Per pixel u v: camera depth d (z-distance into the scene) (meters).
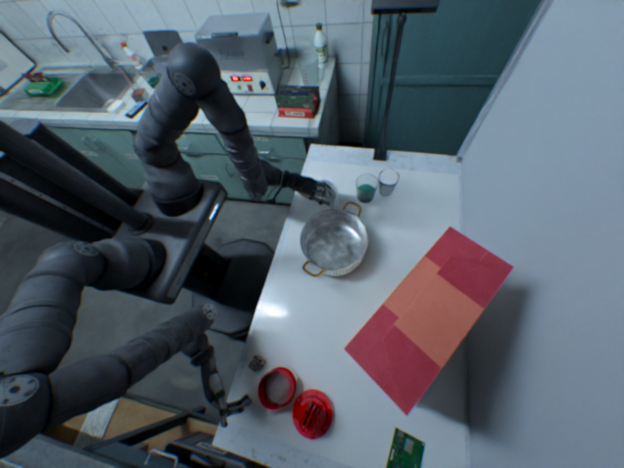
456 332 0.391
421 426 0.658
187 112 0.548
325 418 0.666
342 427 0.677
